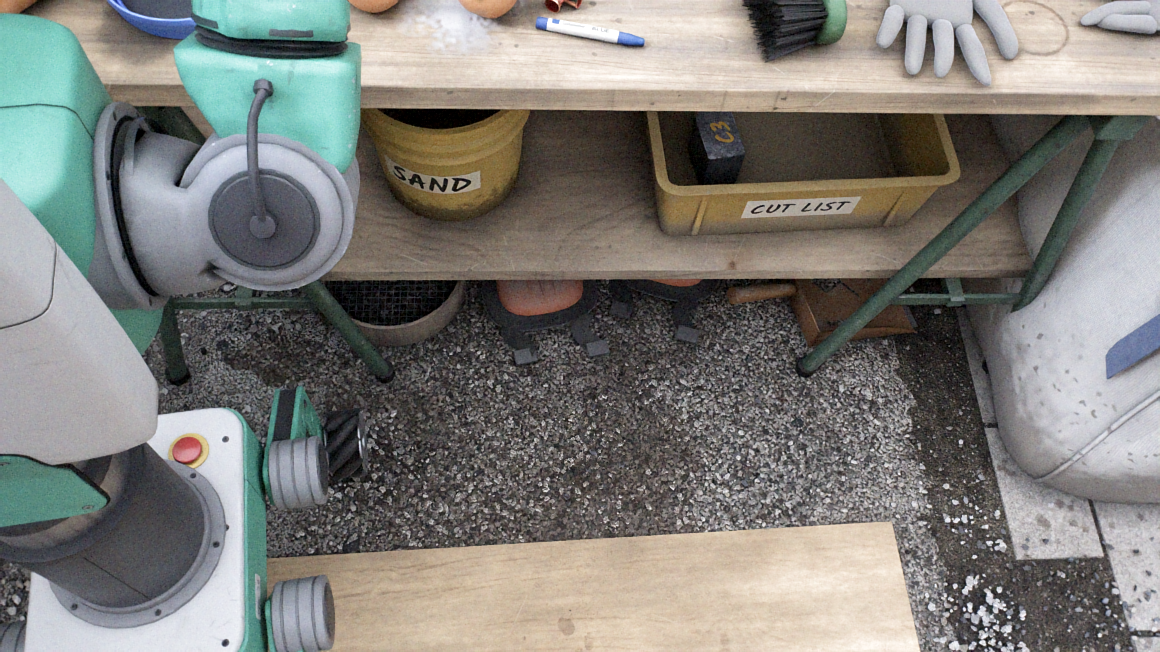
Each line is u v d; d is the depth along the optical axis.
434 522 1.579
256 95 0.565
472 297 1.777
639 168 1.568
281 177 0.584
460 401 1.683
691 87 1.004
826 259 1.511
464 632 1.501
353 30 1.009
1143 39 1.077
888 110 1.047
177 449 1.182
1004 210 1.577
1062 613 1.586
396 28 1.014
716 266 1.492
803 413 1.713
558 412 1.684
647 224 1.519
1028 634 1.567
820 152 1.600
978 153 1.628
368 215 1.494
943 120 1.461
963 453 1.706
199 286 0.621
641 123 1.611
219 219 0.586
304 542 1.552
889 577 1.584
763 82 1.012
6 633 1.141
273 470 1.246
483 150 1.346
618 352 1.745
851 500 1.642
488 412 1.676
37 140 0.532
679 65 1.016
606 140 1.590
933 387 1.762
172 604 1.102
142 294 0.607
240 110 0.576
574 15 1.039
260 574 1.203
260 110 0.567
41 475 0.648
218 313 1.734
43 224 0.531
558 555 1.566
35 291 0.426
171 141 0.642
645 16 1.045
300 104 0.581
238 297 1.446
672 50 1.025
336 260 0.625
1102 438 1.452
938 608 1.576
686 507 1.618
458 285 1.710
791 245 1.519
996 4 1.063
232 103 0.574
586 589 1.544
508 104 1.012
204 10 0.562
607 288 1.804
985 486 1.680
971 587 1.587
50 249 0.446
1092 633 1.574
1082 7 1.094
